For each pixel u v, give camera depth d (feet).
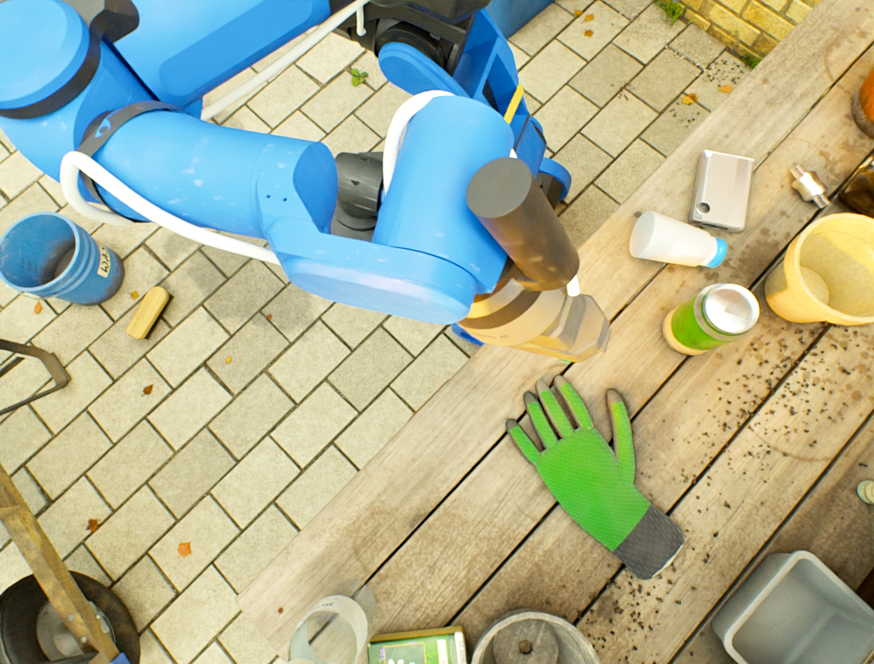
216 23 1.129
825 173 2.327
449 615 1.963
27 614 3.884
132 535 4.952
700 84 5.849
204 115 1.440
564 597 1.957
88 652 4.014
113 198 1.026
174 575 4.842
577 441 2.027
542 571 1.983
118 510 5.012
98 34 1.026
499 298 1.055
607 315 2.217
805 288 1.851
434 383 5.165
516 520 2.034
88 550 4.954
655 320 2.202
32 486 5.123
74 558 4.935
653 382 2.139
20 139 1.018
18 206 5.906
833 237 2.015
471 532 2.032
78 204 1.054
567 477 1.988
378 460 2.116
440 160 0.897
